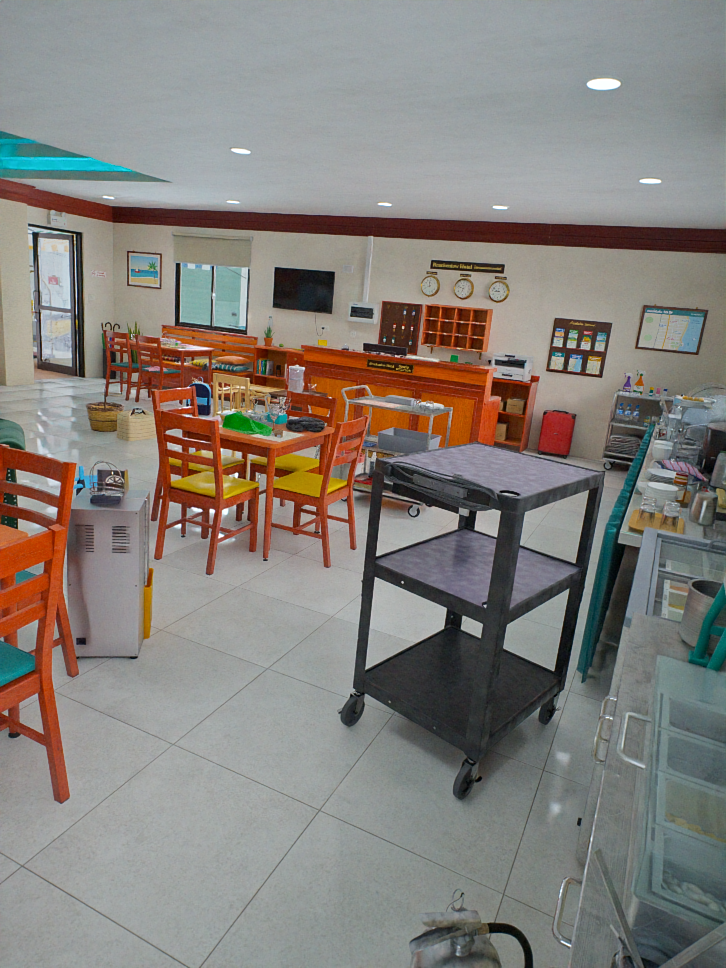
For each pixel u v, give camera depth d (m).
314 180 6.304
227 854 1.924
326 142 4.734
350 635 3.240
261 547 4.250
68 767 2.204
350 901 1.813
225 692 2.688
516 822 2.150
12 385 9.243
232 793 2.156
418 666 2.649
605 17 2.425
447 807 2.185
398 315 8.728
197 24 2.848
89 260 10.248
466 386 6.385
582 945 0.778
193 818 2.041
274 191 7.221
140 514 2.726
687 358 7.387
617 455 7.676
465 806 2.197
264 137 4.769
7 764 2.194
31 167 8.341
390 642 3.210
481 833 2.091
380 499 2.319
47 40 3.240
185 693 2.657
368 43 2.867
